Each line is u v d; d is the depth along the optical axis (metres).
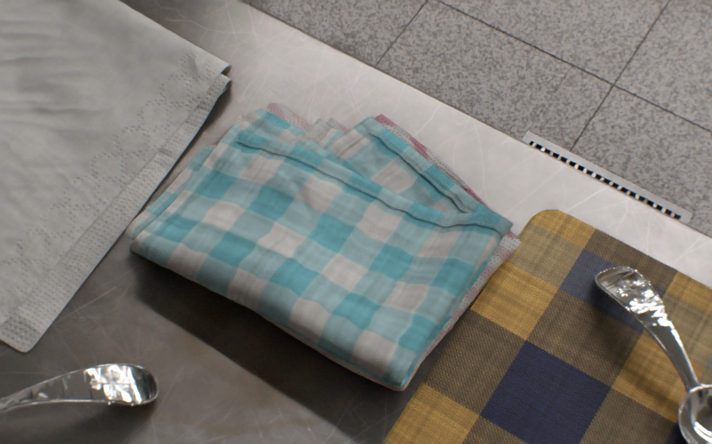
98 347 0.505
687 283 0.517
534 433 0.483
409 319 0.478
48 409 0.491
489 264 0.510
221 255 0.499
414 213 0.519
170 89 0.564
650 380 0.494
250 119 0.555
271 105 0.564
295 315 0.482
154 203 0.530
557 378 0.495
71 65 0.573
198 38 0.587
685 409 0.480
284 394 0.494
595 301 0.513
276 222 0.513
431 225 0.514
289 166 0.531
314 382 0.497
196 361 0.501
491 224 0.498
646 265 0.521
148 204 0.540
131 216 0.535
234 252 0.500
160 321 0.511
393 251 0.507
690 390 0.481
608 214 0.536
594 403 0.490
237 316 0.512
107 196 0.537
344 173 0.529
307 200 0.520
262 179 0.527
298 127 0.557
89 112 0.560
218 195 0.527
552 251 0.525
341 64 0.579
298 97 0.569
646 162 1.574
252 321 0.511
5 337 0.506
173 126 0.556
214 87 0.562
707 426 0.483
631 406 0.489
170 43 0.573
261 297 0.488
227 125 0.561
